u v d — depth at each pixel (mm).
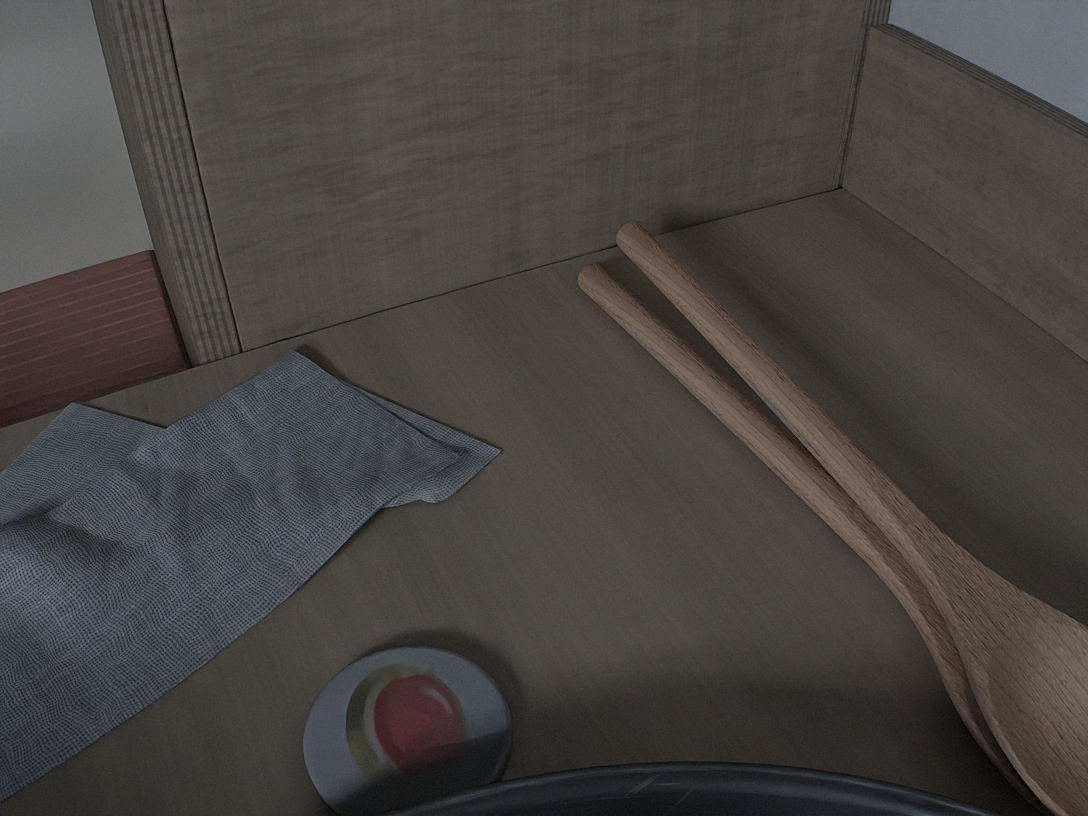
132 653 273
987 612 259
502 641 282
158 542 297
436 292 420
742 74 424
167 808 239
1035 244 392
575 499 326
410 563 304
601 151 415
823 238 456
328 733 251
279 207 359
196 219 345
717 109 430
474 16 348
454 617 289
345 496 314
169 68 306
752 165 462
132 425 350
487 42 357
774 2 407
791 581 300
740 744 257
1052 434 352
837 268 436
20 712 256
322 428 348
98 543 300
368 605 292
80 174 629
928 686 270
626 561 306
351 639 282
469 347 388
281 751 253
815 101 455
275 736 257
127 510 313
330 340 391
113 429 348
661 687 271
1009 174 392
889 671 274
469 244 412
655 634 285
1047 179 375
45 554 292
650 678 273
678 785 224
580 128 402
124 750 251
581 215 431
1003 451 345
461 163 386
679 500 326
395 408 358
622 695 269
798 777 224
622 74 395
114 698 262
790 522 319
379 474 324
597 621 288
